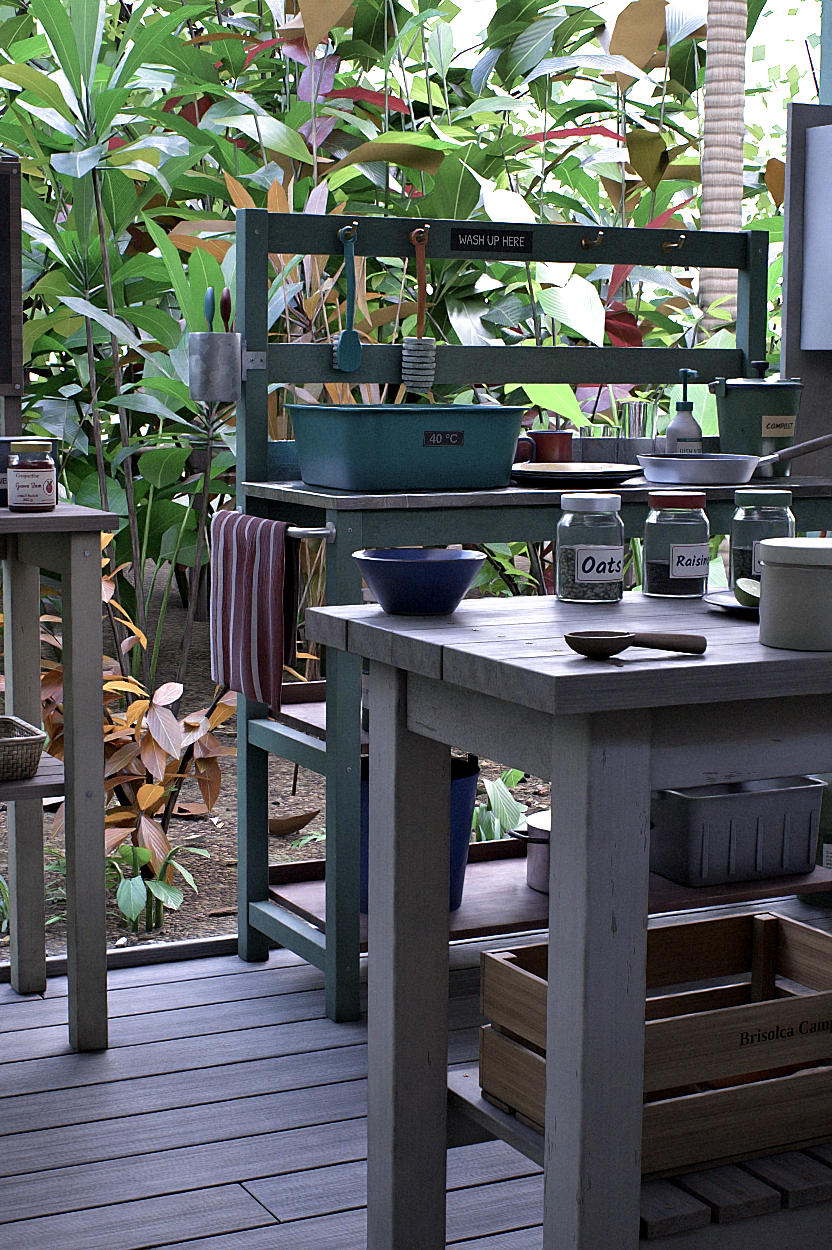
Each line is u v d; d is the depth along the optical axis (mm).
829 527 3733
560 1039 1978
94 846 3208
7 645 3475
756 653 1983
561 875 1961
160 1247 2528
